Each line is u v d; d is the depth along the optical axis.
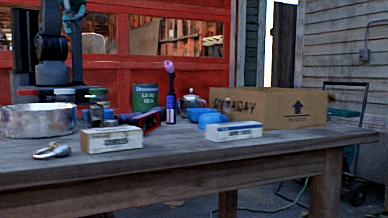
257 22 3.831
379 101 3.010
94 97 1.531
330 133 1.004
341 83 2.671
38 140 0.871
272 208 2.455
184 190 0.835
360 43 3.157
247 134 0.907
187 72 3.653
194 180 0.845
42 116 0.885
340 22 3.341
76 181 0.716
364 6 3.102
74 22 1.153
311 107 1.102
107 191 0.748
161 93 3.546
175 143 0.846
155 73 3.491
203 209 2.428
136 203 0.782
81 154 0.726
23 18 1.584
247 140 0.890
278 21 3.813
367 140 1.037
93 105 0.976
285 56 3.914
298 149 0.912
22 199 0.672
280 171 0.970
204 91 3.773
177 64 3.577
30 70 1.620
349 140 1.000
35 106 1.054
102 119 0.973
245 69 3.830
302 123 1.094
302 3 3.743
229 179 0.893
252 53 3.849
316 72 3.638
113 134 0.749
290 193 2.765
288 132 1.015
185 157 0.760
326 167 1.045
